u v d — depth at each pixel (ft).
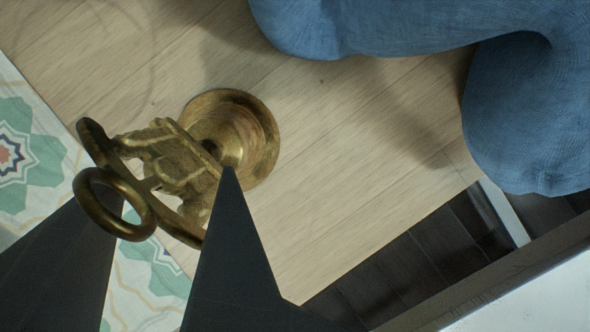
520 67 0.544
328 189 0.749
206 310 0.251
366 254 0.762
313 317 0.246
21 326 0.244
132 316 0.783
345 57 0.722
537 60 0.516
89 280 0.320
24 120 0.745
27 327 0.249
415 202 0.748
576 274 1.124
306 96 0.731
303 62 0.724
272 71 0.727
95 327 0.330
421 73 0.722
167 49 0.727
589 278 1.124
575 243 1.159
